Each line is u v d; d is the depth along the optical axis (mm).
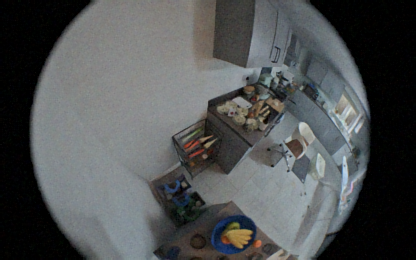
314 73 1427
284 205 1135
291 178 1427
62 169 120
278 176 1491
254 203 1254
